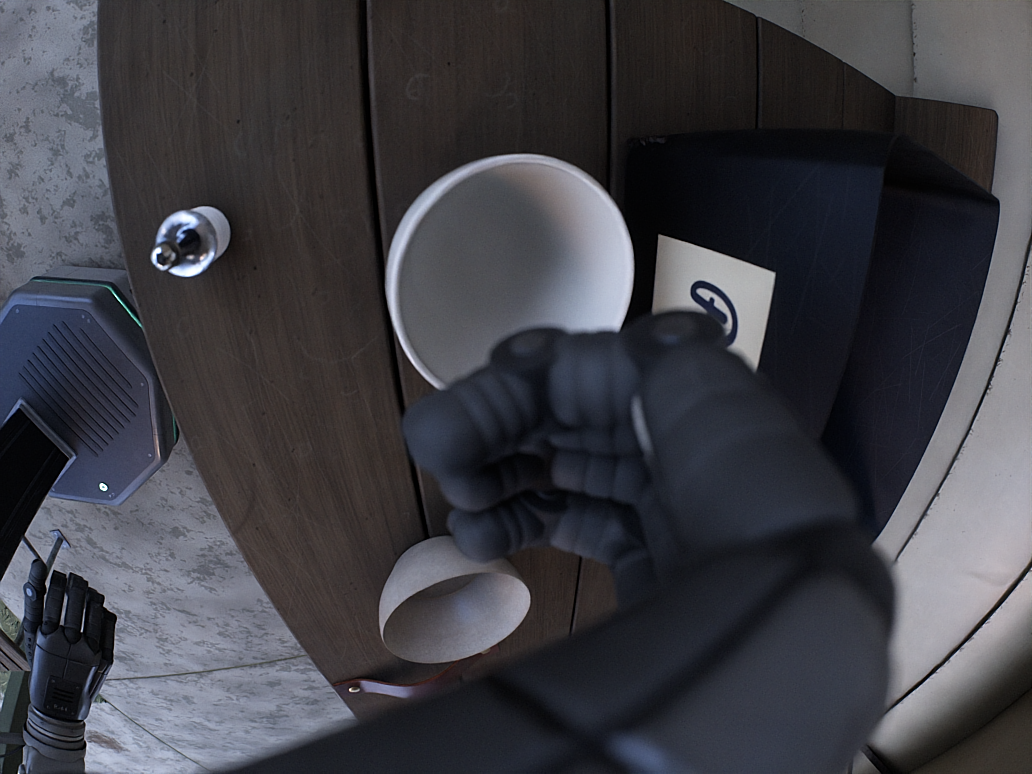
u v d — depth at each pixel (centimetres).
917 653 35.7
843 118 26.0
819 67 22.9
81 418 63.6
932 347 23.2
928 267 22.2
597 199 15.7
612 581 39.9
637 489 8.6
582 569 36.9
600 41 18.0
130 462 71.9
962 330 20.7
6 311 48.5
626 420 5.7
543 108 18.8
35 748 14.9
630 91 19.8
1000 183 22.1
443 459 5.7
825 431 34.1
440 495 26.9
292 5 12.7
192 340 17.4
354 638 30.4
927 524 35.6
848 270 11.0
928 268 22.2
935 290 22.1
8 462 47.0
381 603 24.5
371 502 25.2
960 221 18.8
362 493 24.7
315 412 21.5
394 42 15.1
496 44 16.6
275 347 19.3
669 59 19.5
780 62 21.7
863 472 30.7
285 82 14.3
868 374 29.1
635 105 20.2
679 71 20.0
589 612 41.2
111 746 137.6
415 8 14.6
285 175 16.1
